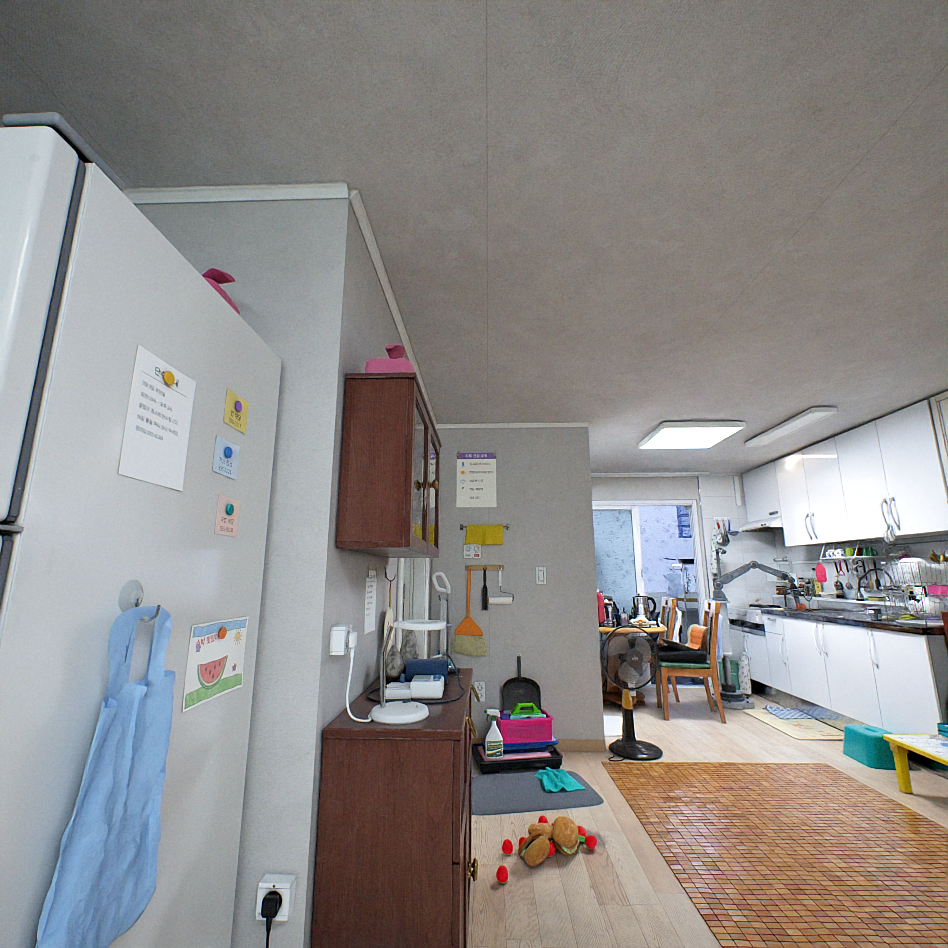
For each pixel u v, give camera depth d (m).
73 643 0.641
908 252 1.749
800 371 2.766
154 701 0.746
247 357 1.112
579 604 3.416
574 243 1.702
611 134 1.282
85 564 0.661
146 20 1.019
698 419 3.612
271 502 1.270
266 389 1.207
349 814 1.142
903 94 1.176
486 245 1.712
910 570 3.025
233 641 1.040
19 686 0.566
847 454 3.848
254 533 1.139
